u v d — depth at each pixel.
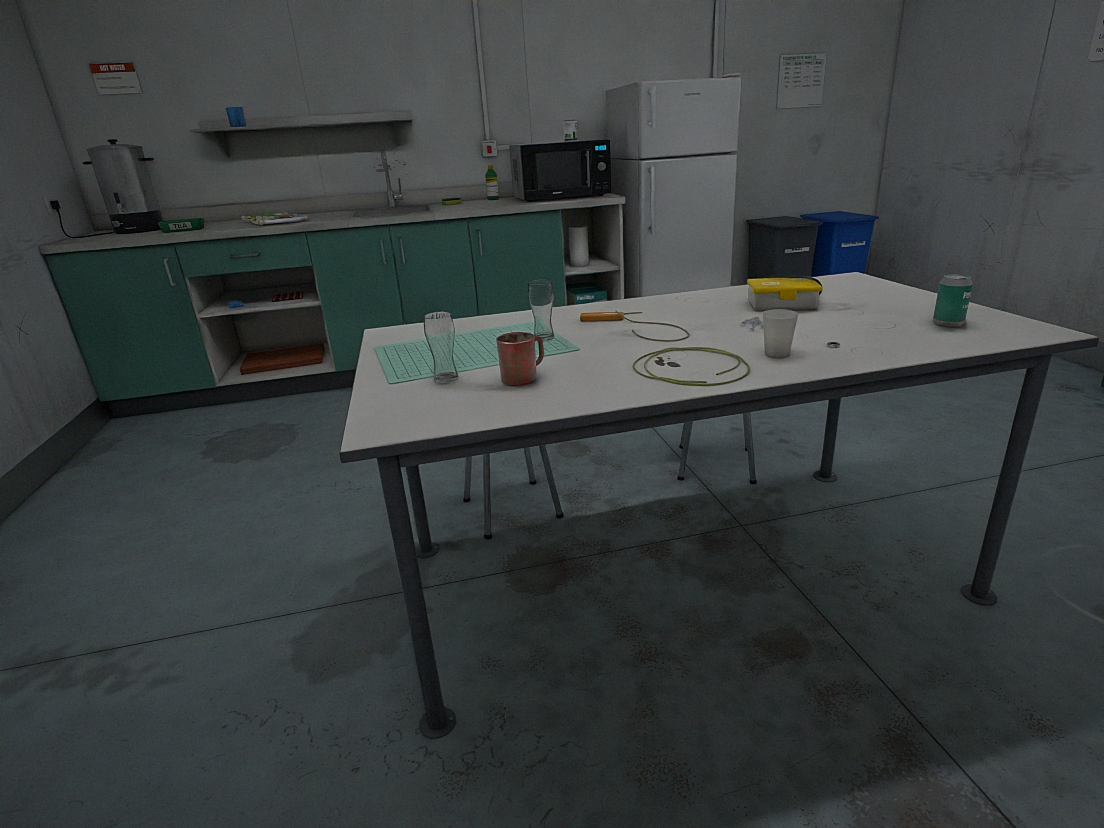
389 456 1.131
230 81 3.260
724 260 3.577
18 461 2.507
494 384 1.311
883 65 4.019
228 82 3.260
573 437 1.211
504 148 3.669
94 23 3.048
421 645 1.305
